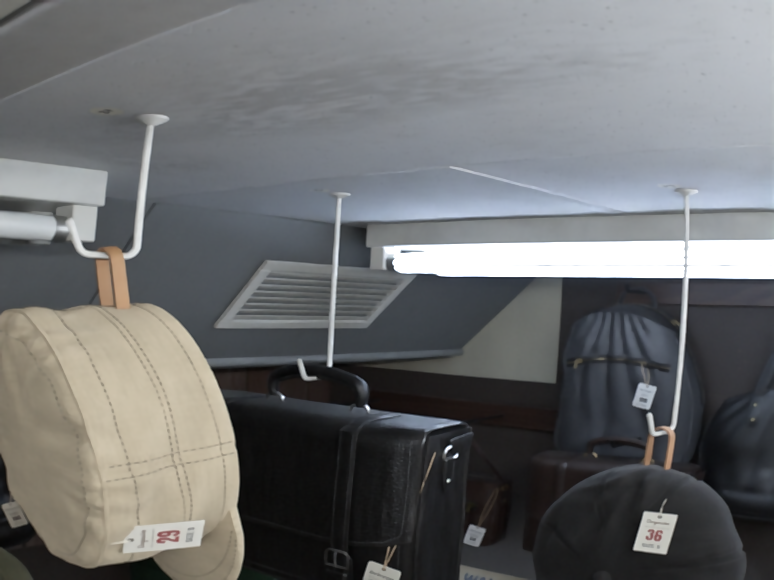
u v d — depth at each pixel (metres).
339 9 0.282
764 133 0.441
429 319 1.598
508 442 1.714
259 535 0.778
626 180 0.662
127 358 0.404
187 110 0.457
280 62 0.356
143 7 0.211
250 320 1.249
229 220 1.035
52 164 0.647
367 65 0.359
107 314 0.435
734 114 0.404
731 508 1.248
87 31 0.231
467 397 1.792
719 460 1.293
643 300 1.524
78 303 1.004
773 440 1.245
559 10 0.271
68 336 0.396
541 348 1.689
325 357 1.483
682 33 0.282
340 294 1.321
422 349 1.702
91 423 0.370
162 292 1.082
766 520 1.205
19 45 0.241
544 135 0.500
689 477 0.642
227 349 1.293
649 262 0.898
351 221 1.120
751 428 1.268
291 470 0.746
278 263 1.158
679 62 0.321
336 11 0.284
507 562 1.682
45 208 0.710
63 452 0.382
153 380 0.403
